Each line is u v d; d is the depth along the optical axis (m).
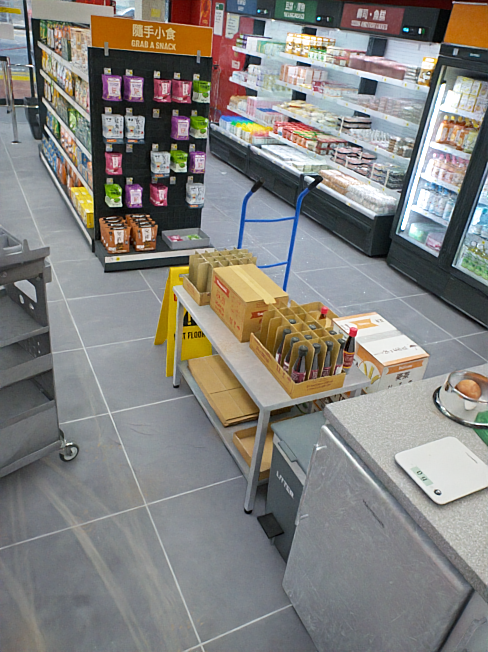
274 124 6.318
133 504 2.202
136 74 3.653
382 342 2.287
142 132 3.684
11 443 2.067
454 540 1.157
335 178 5.257
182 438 2.567
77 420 2.592
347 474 1.428
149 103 3.791
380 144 4.775
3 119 7.938
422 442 1.422
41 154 6.079
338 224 5.099
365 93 5.275
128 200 3.931
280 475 1.935
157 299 3.725
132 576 1.928
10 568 1.902
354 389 2.073
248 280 2.288
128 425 2.602
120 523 2.116
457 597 1.127
